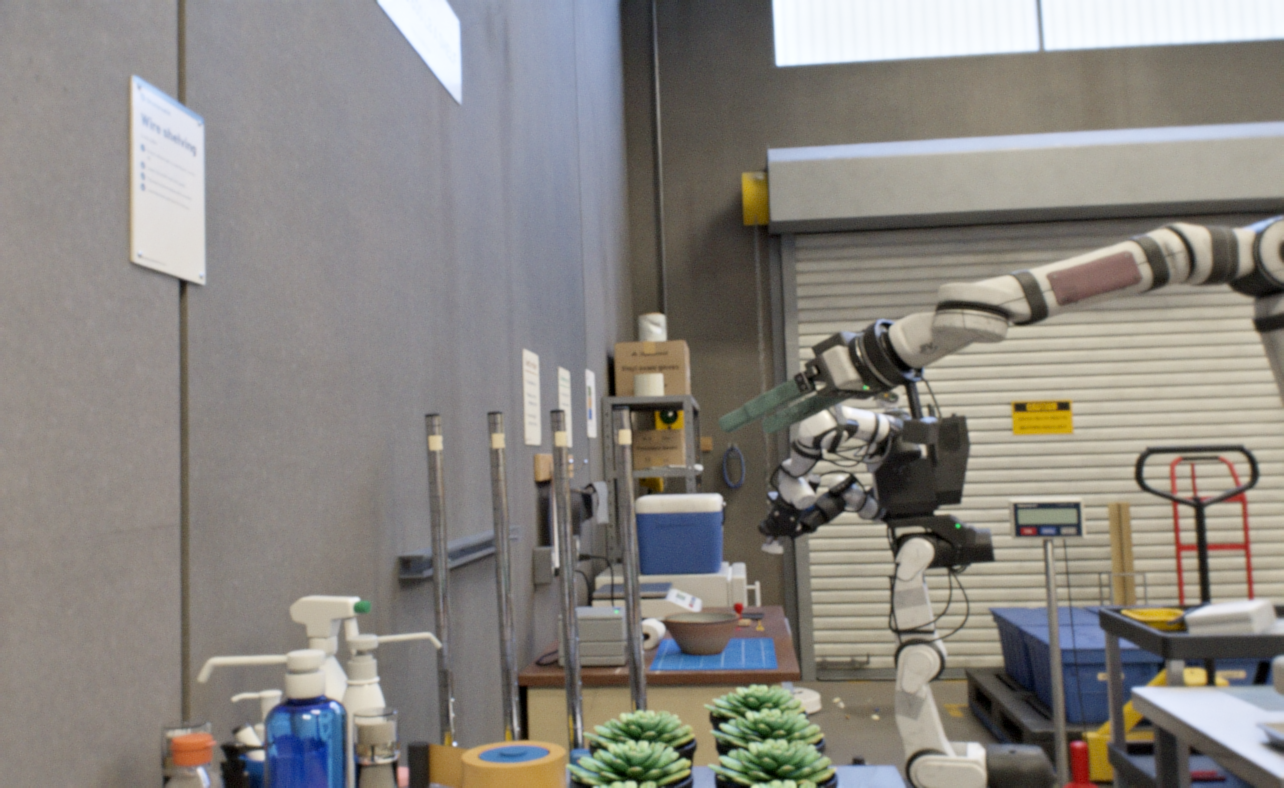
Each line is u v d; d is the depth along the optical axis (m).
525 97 3.192
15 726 0.871
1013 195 5.652
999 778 3.201
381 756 1.035
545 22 3.615
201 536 1.183
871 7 6.346
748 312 6.173
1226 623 2.417
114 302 1.037
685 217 6.242
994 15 6.271
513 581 2.736
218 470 1.226
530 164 3.221
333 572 1.552
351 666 1.138
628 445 1.782
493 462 1.796
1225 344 5.880
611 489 4.590
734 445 6.125
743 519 6.097
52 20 0.958
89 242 1.001
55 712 0.922
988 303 0.933
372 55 1.825
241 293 1.302
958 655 5.892
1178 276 0.968
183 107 1.177
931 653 3.258
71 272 0.971
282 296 1.418
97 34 1.026
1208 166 5.575
